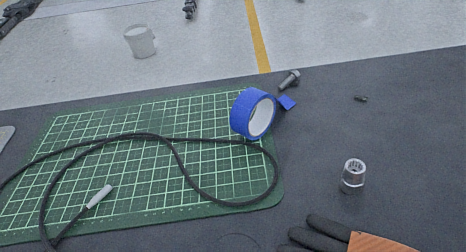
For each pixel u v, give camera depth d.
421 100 0.529
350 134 0.489
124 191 0.453
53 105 0.651
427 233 0.358
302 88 0.593
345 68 0.626
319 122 0.518
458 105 0.509
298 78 0.607
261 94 0.460
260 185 0.433
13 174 0.498
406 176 0.419
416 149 0.452
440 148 0.448
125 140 0.537
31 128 0.600
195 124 0.547
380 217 0.380
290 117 0.536
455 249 0.342
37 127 0.600
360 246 0.342
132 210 0.427
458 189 0.396
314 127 0.510
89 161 0.509
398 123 0.495
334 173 0.437
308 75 0.623
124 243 0.394
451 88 0.543
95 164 0.502
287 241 0.371
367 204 0.395
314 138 0.492
